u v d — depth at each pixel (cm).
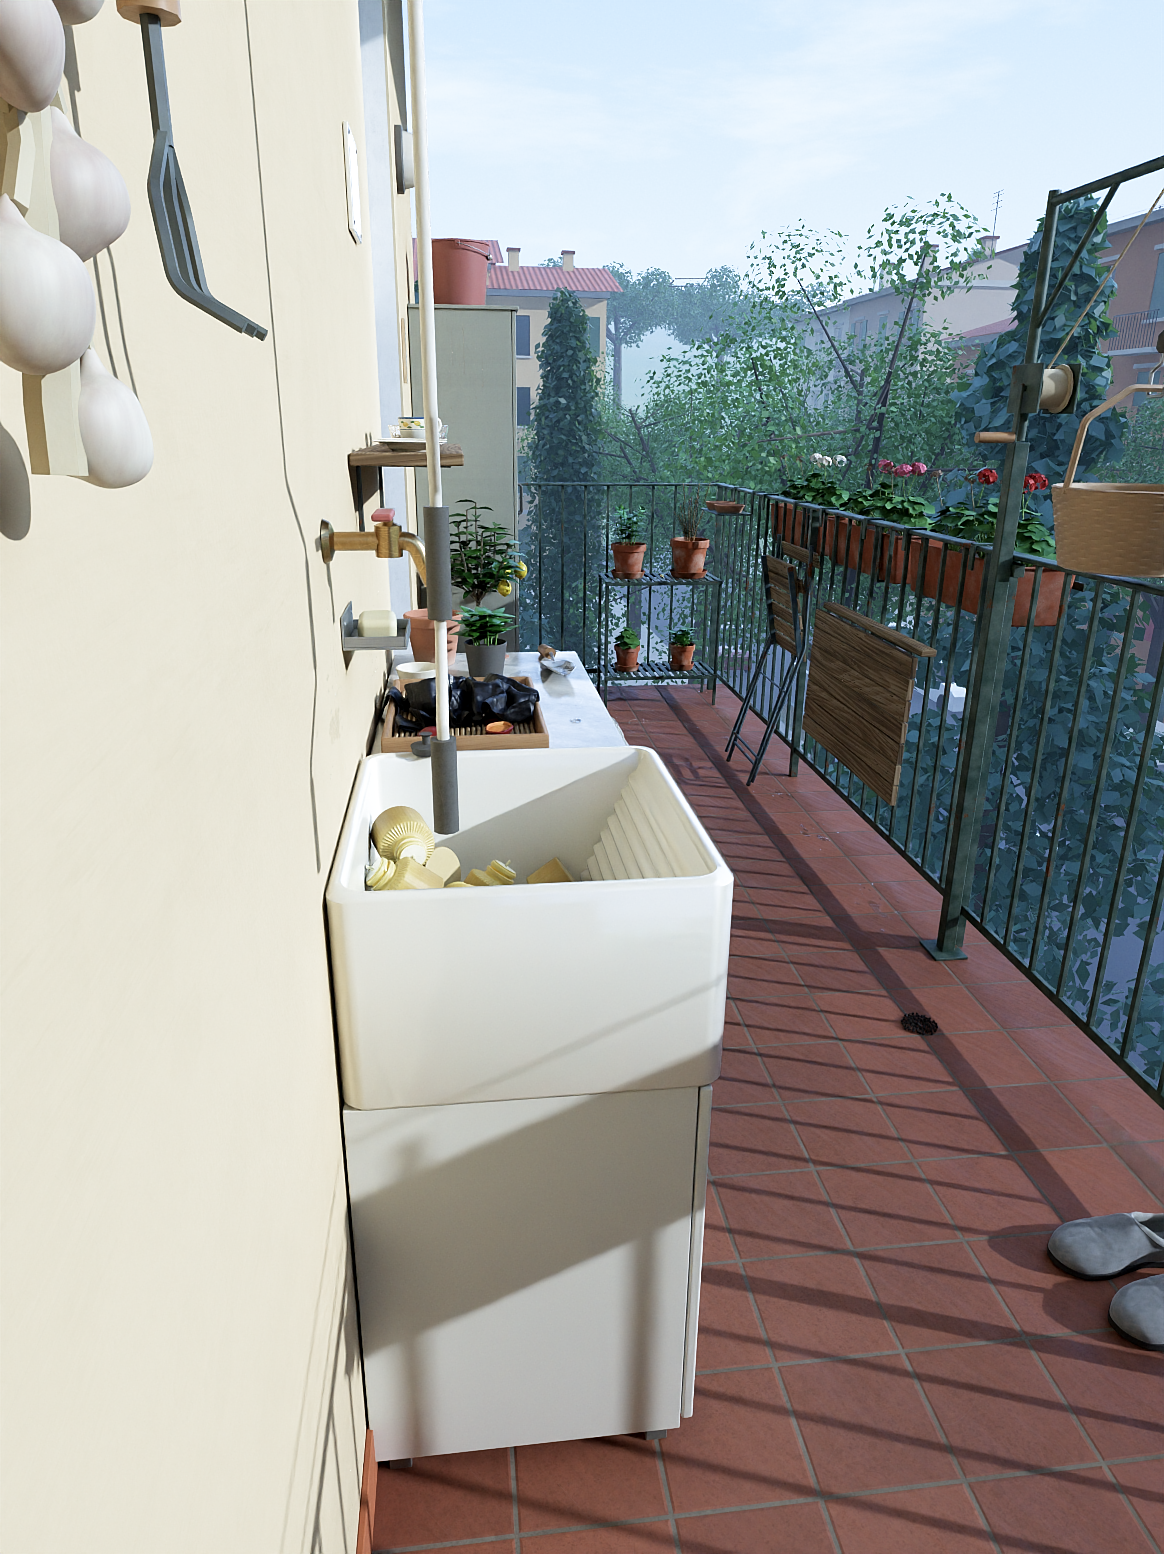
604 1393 134.6
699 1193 125.5
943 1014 241.8
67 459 30.5
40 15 25.0
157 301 53.3
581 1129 119.9
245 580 73.3
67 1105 38.0
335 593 127.8
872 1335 156.5
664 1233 126.8
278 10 97.2
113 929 43.6
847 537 338.9
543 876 151.4
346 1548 109.6
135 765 47.2
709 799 378.0
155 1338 47.4
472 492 413.3
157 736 50.8
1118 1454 138.7
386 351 325.5
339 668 129.5
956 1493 133.5
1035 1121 204.9
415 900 106.9
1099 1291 164.8
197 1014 56.6
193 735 57.7
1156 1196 185.3
